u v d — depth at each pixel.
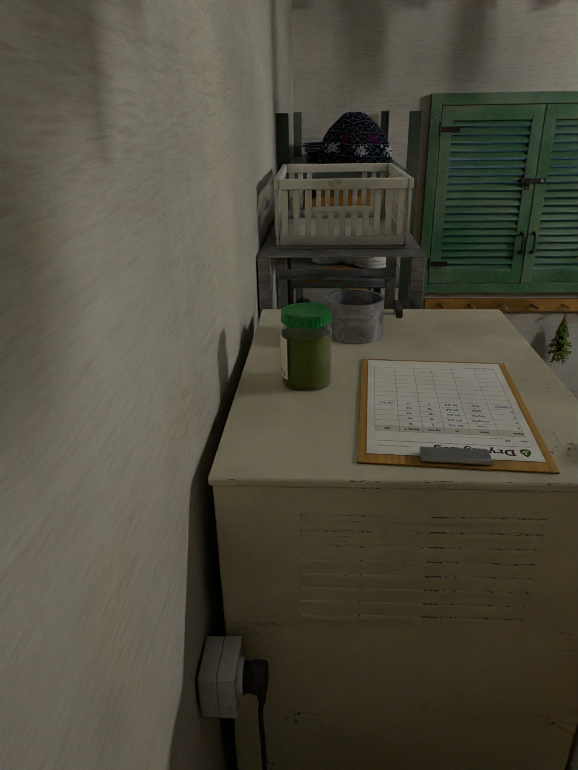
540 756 0.843
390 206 1.279
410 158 1.751
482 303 2.952
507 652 0.760
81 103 0.364
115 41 0.421
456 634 0.752
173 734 0.601
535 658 0.762
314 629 0.761
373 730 0.838
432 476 0.661
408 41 2.512
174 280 0.590
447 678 0.786
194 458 0.688
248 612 0.754
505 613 0.733
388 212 1.284
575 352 3.060
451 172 2.696
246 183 1.115
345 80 2.587
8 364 0.282
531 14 2.448
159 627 0.546
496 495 0.660
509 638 0.750
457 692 0.796
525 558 0.695
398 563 0.704
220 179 0.842
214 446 0.812
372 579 0.717
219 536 0.705
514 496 0.659
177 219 0.600
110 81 0.412
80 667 0.369
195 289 0.686
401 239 1.308
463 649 0.762
